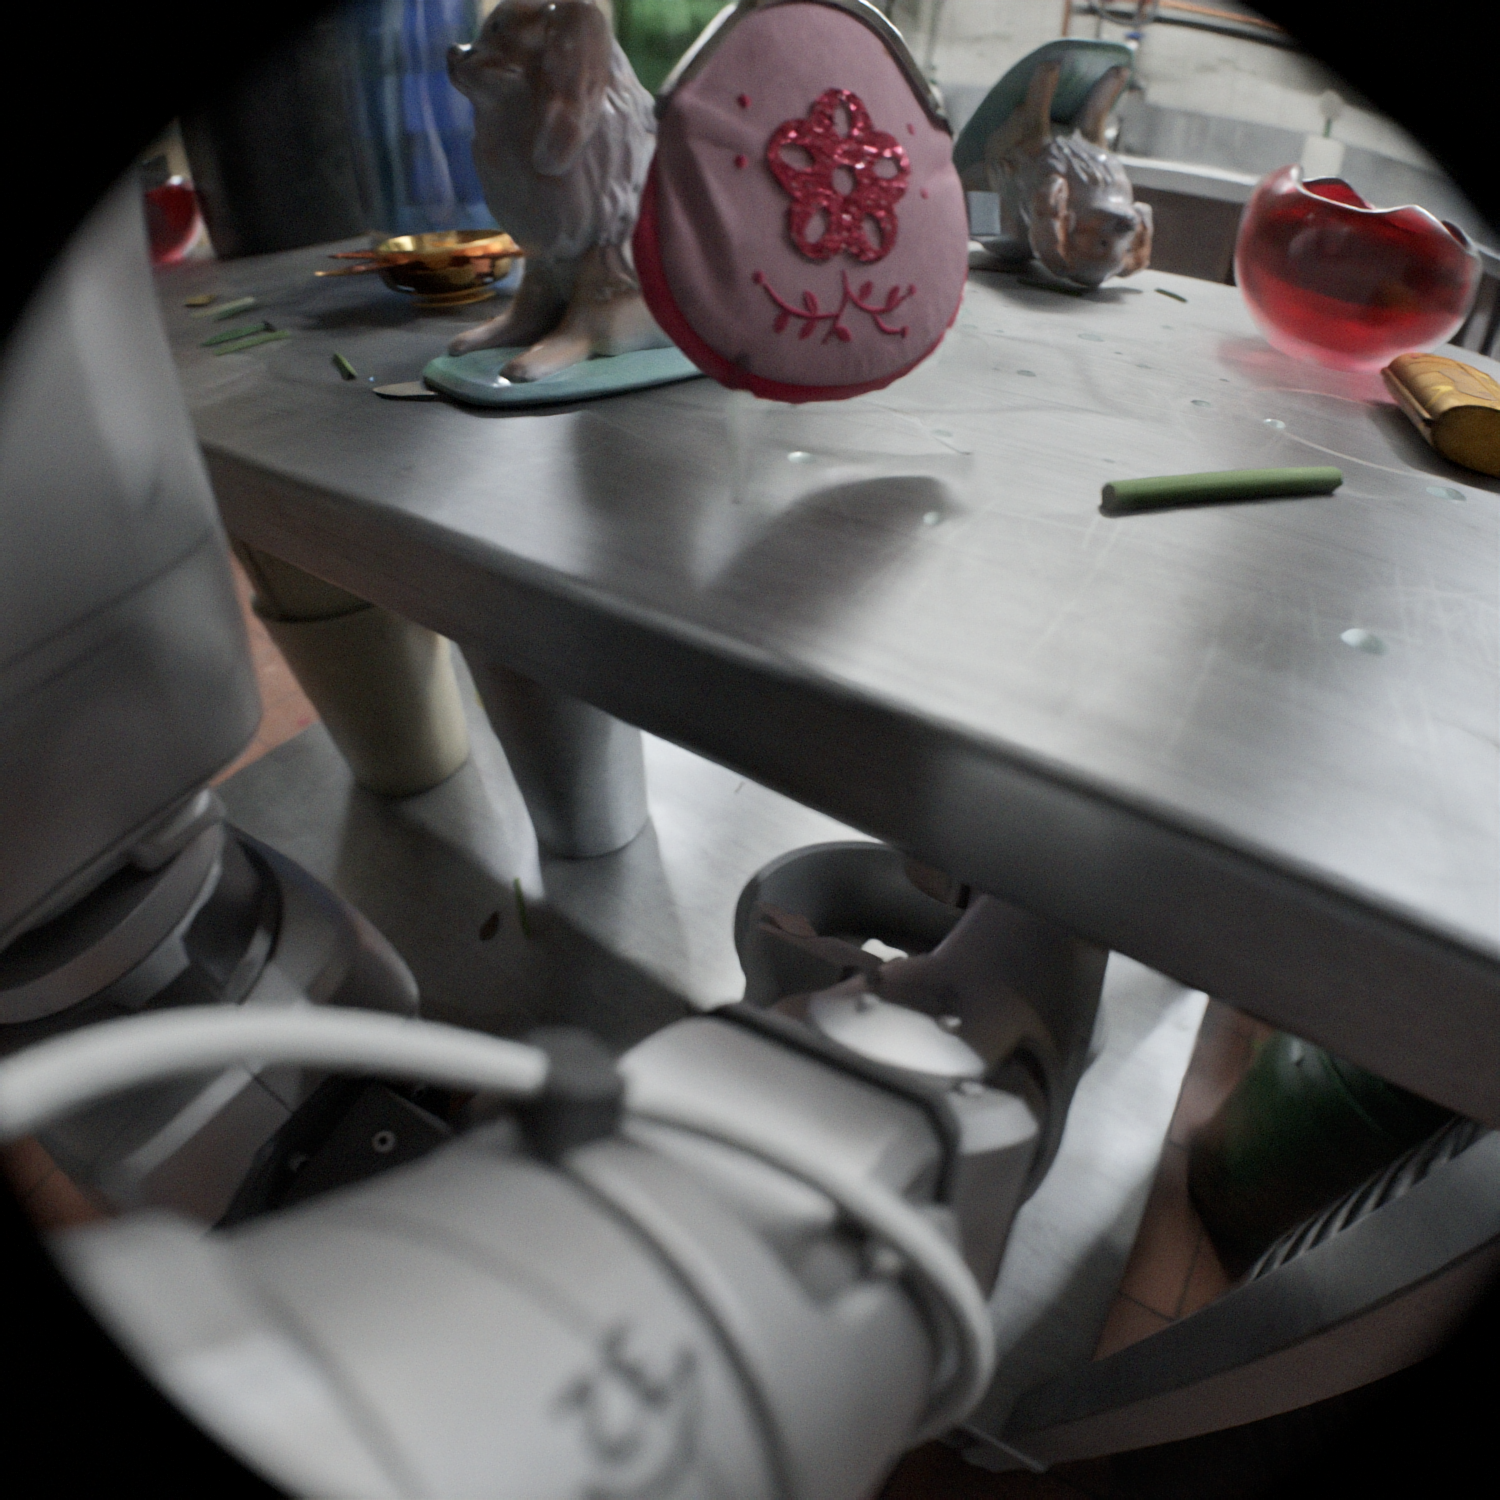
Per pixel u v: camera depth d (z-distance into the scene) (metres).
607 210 0.242
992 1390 0.559
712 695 0.167
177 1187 0.170
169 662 0.125
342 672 0.873
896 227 0.189
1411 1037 0.116
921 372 0.300
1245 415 0.280
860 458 0.230
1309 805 0.124
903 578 0.177
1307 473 0.219
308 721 1.461
